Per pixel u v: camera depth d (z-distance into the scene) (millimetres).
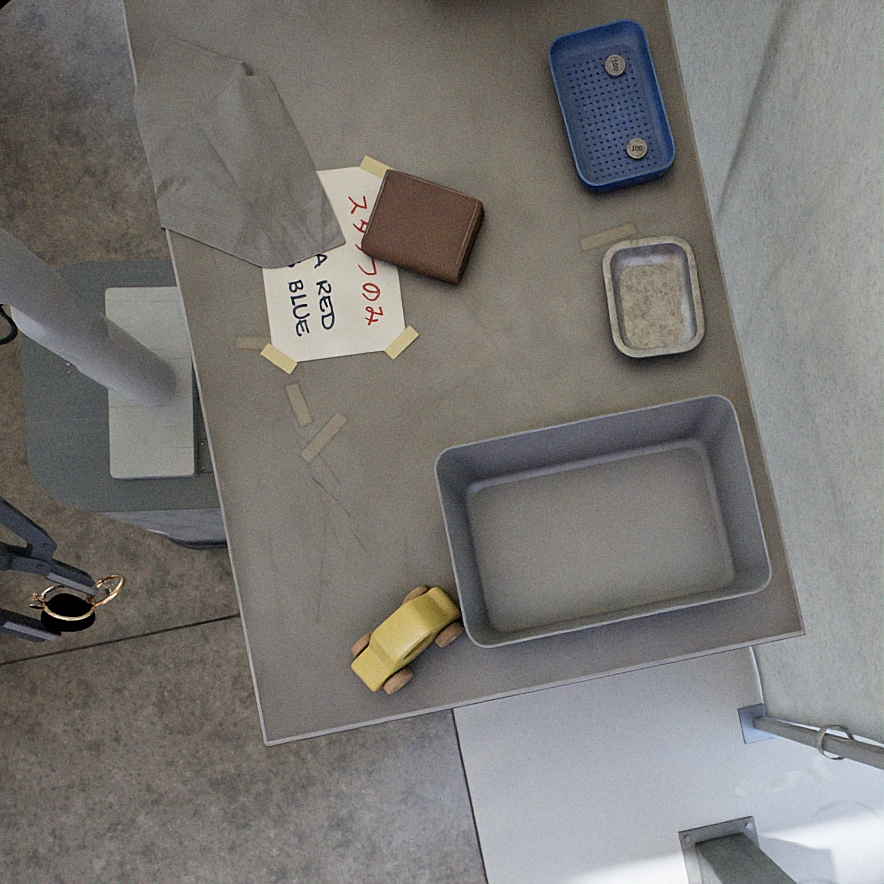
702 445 589
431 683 586
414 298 600
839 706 940
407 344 597
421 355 598
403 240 583
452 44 610
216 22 609
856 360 714
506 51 610
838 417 783
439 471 529
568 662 588
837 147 670
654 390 598
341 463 594
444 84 608
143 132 605
